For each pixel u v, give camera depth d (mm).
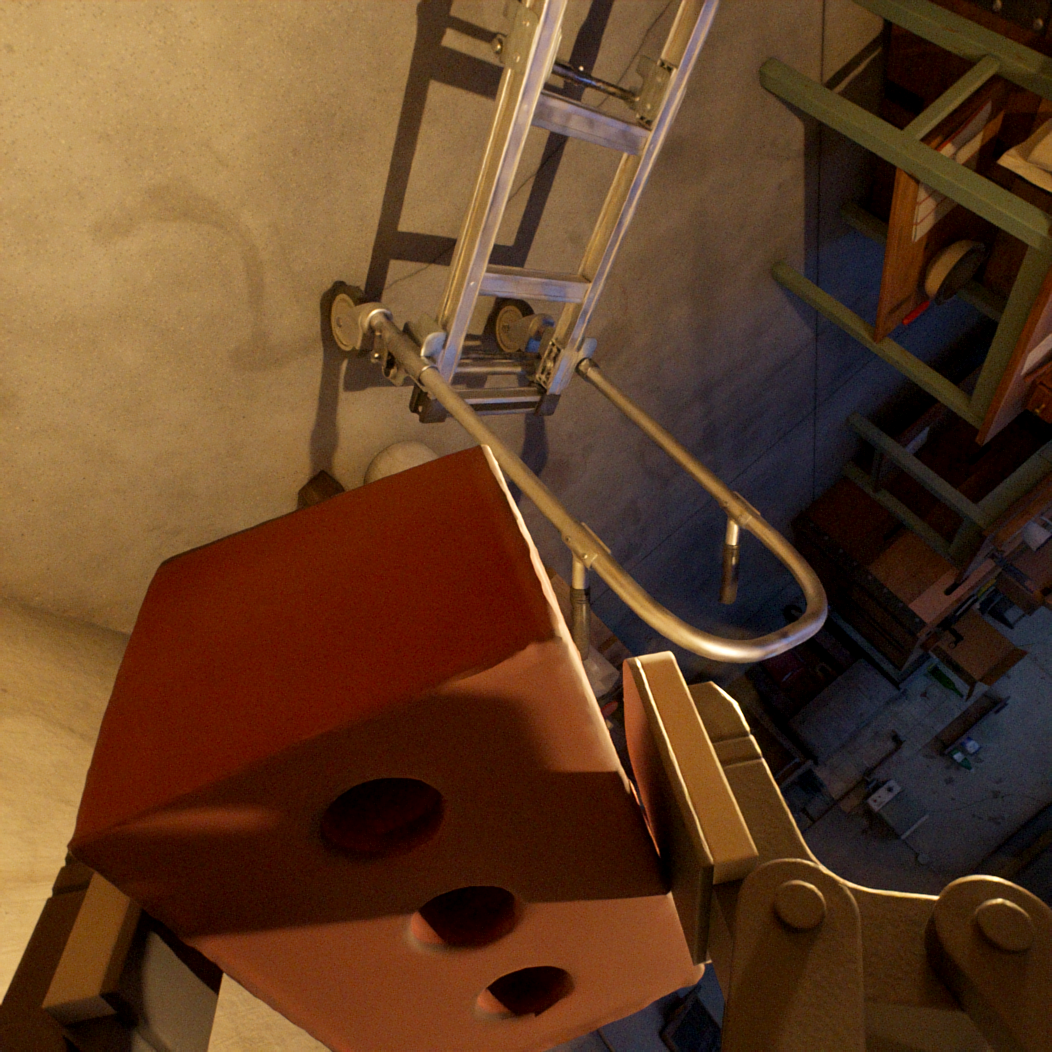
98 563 1436
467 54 1186
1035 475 3039
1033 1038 64
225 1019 1079
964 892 75
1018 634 5868
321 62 1070
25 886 975
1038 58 1402
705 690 106
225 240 1159
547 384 1455
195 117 1024
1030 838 5319
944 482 3118
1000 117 1546
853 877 5675
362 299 1283
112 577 1480
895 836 5682
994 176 1738
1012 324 1523
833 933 72
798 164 1878
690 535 3168
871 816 5765
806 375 2764
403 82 1157
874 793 5633
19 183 961
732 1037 65
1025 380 1643
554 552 2536
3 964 882
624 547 2850
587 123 1094
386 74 1134
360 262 1327
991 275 1958
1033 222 1309
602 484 2410
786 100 1693
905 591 3623
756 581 4254
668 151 1584
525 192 1436
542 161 1410
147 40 939
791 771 5475
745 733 100
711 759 91
